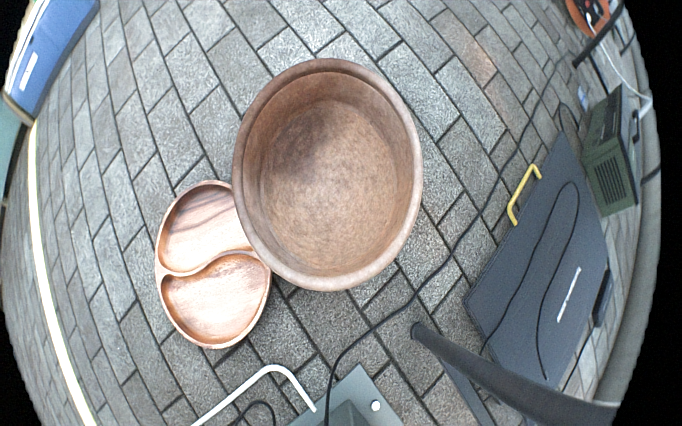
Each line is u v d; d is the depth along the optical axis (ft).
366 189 1.538
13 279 1.433
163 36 1.901
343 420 1.186
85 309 1.477
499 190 1.635
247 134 1.211
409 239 1.586
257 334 1.491
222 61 1.821
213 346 1.357
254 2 1.923
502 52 1.852
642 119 1.833
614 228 1.553
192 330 1.435
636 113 0.964
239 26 1.878
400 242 1.099
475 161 1.672
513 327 1.385
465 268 1.548
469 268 1.548
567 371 1.348
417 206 1.128
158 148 1.712
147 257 1.567
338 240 1.470
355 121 1.508
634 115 1.035
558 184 1.554
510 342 1.367
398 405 1.404
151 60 1.856
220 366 1.451
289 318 1.511
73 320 1.448
